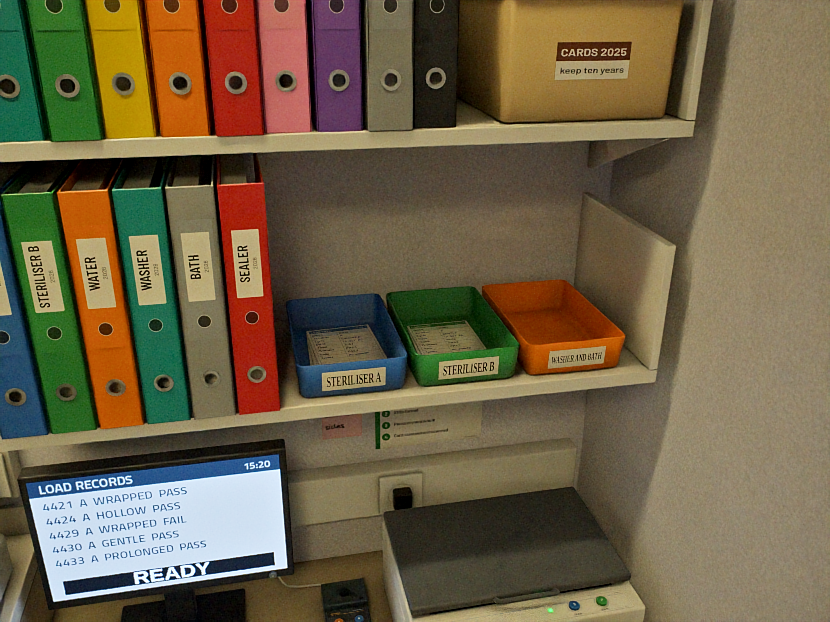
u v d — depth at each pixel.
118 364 0.986
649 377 1.187
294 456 1.455
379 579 1.509
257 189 0.936
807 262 0.903
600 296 1.328
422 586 1.255
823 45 0.852
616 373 1.173
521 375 1.164
